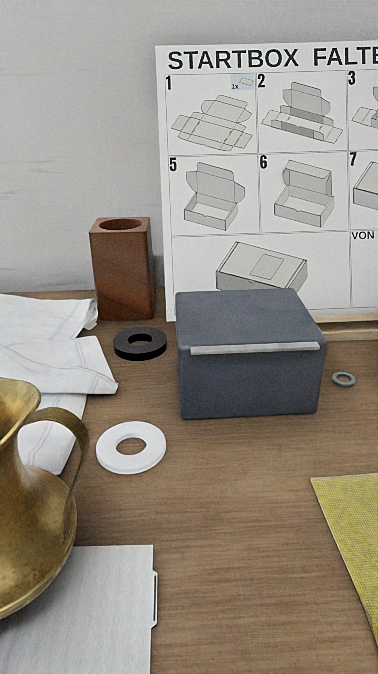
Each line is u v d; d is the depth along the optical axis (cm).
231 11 50.0
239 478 33.0
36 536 23.3
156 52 49.3
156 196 59.3
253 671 22.3
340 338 49.9
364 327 50.3
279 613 24.7
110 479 33.1
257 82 49.8
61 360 45.7
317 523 29.6
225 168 49.9
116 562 27.1
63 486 27.0
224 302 41.9
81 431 20.3
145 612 24.5
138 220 54.3
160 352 48.0
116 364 46.7
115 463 33.8
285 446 35.8
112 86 52.9
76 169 57.2
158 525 29.6
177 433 37.3
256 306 41.0
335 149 50.3
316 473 33.3
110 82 52.7
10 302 56.7
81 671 22.2
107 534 29.1
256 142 50.0
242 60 49.7
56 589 25.8
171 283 50.1
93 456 35.2
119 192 58.8
